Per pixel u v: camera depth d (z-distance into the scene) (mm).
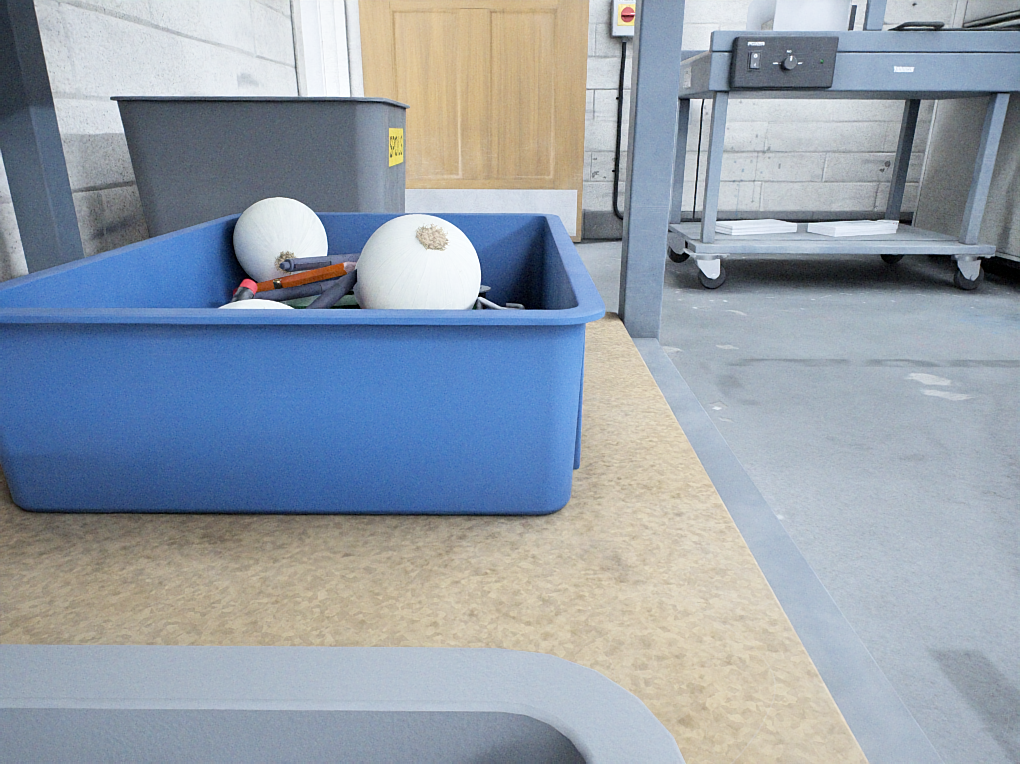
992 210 2025
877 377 1243
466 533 350
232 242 657
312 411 340
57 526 355
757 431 1017
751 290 1920
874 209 2786
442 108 2545
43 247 722
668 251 2305
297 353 329
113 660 109
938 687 549
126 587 308
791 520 785
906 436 1002
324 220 697
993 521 784
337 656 110
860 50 1710
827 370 1278
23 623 285
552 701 101
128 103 784
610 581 313
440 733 102
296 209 635
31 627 283
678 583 311
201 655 110
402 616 290
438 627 283
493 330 324
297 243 629
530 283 714
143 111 787
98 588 307
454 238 461
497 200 2650
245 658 109
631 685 254
